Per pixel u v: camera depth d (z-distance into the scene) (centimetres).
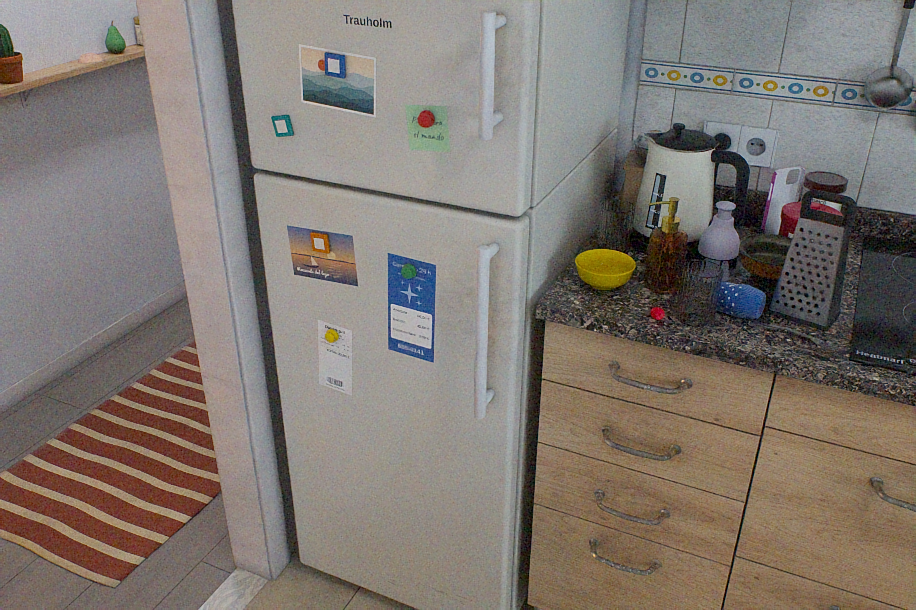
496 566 177.3
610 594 175.0
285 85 146.0
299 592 205.9
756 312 140.8
